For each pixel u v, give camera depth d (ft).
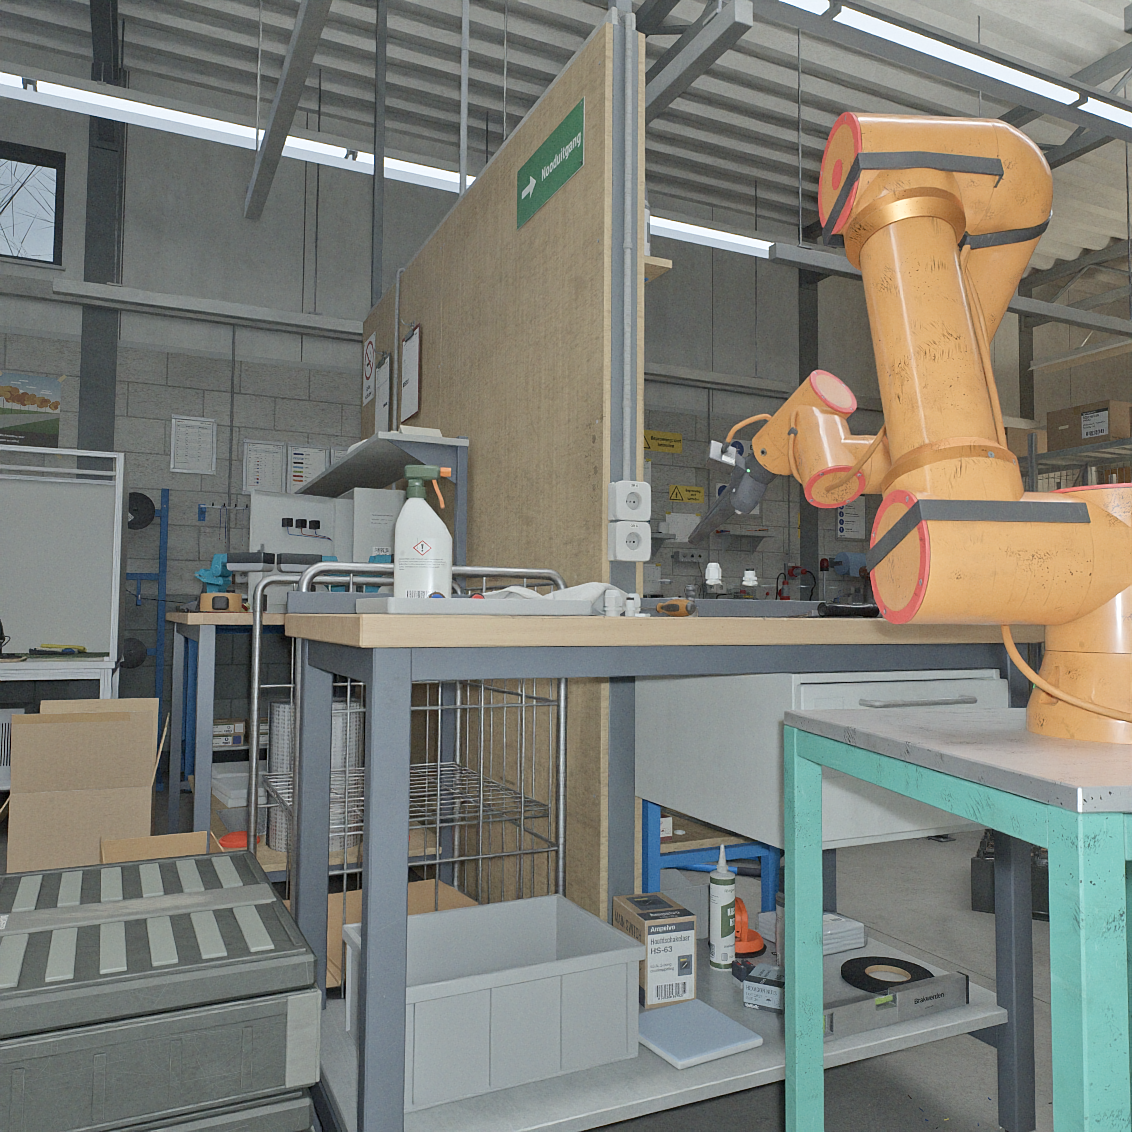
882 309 2.877
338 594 5.529
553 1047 4.486
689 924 5.382
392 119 19.317
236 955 3.598
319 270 18.765
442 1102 4.222
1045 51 17.031
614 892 6.348
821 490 4.031
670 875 7.629
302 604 5.437
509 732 7.885
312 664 5.127
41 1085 3.223
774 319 23.654
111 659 11.968
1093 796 1.802
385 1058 3.736
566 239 7.135
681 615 5.423
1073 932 1.807
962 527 2.459
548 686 7.184
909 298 2.810
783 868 5.820
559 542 7.081
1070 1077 1.809
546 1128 4.069
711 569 5.420
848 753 2.777
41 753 7.071
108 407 16.987
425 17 16.214
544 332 7.467
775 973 5.427
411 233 19.630
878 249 2.937
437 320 10.157
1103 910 1.792
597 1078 4.473
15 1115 3.177
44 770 7.089
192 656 15.237
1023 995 5.290
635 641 4.182
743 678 5.132
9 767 12.025
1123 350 23.642
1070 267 26.191
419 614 3.961
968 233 3.118
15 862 7.009
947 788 2.254
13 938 3.770
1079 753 2.251
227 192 18.070
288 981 3.604
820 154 20.885
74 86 14.388
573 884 6.682
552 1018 4.490
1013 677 5.371
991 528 2.463
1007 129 3.003
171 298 15.927
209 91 18.011
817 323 24.269
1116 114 14.715
